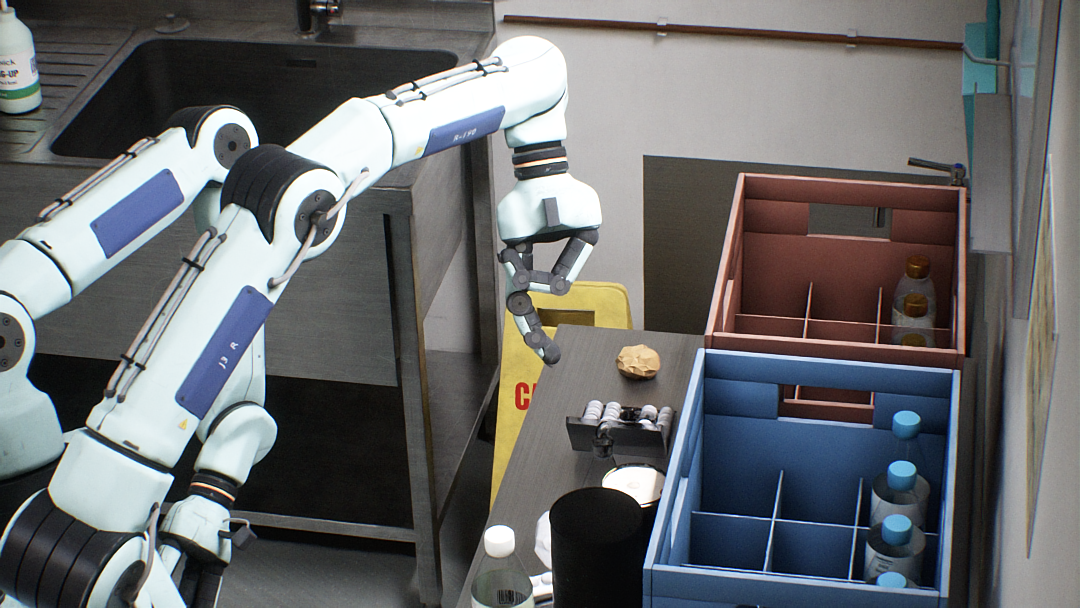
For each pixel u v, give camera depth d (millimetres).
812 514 2370
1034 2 1998
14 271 2247
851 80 3576
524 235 2160
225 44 3689
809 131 3648
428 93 2038
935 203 2599
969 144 2783
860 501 2303
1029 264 1890
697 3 3561
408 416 3427
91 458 1863
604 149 3759
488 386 3935
